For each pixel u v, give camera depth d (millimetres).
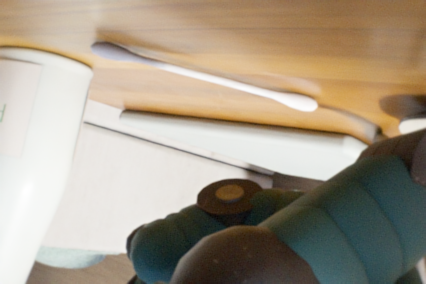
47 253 554
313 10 107
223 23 128
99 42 169
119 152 431
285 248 59
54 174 206
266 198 95
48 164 203
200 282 57
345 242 60
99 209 420
